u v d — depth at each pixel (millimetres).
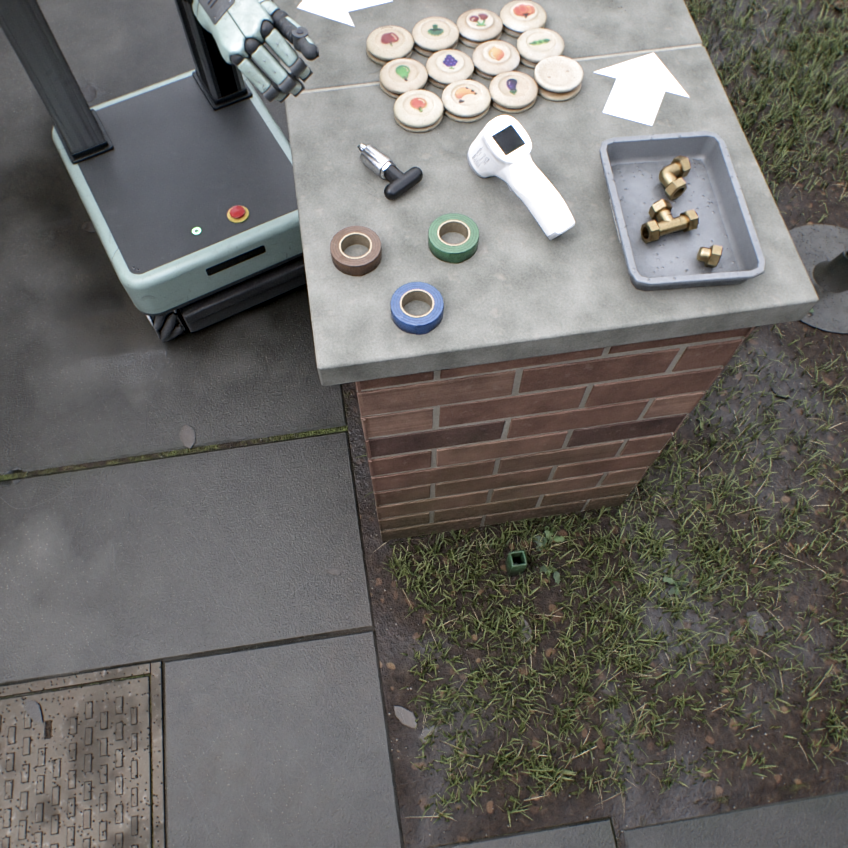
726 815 1371
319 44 1045
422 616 1522
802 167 1992
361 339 850
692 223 883
